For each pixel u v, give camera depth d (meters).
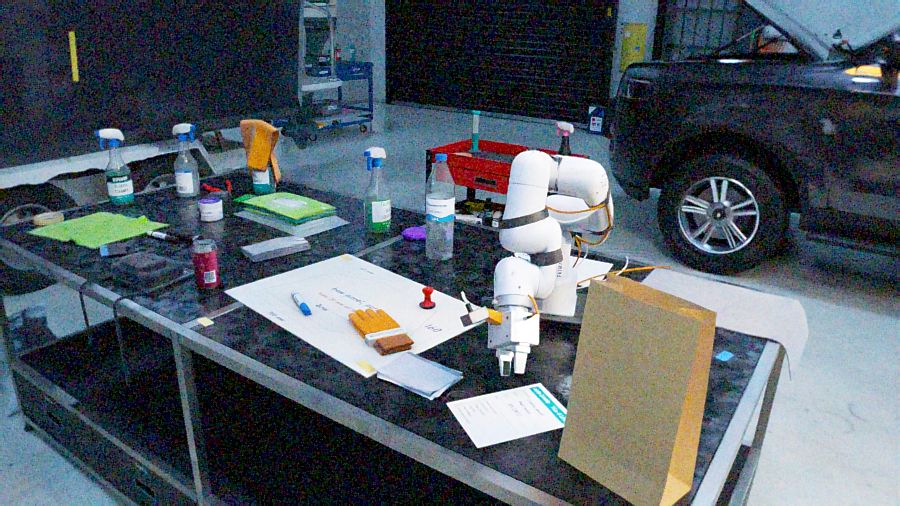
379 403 1.265
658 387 0.954
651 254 4.455
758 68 3.645
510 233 1.284
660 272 1.935
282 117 4.938
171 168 4.167
